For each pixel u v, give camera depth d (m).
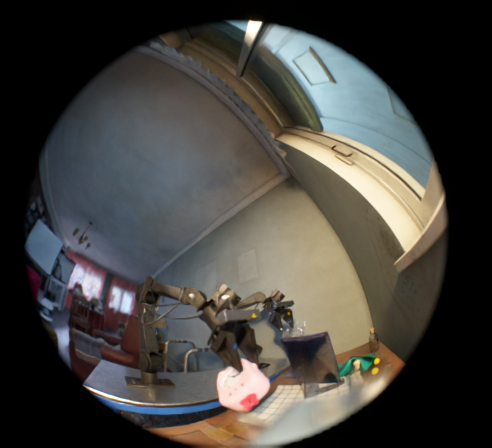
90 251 2.543
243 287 1.181
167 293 0.368
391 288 0.168
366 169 0.226
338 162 0.337
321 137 0.376
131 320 0.726
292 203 1.245
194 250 2.315
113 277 3.748
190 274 2.010
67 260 1.287
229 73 0.382
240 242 1.529
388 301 0.181
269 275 1.058
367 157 0.194
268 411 0.084
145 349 0.233
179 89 0.600
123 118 0.626
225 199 1.782
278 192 1.475
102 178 1.104
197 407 0.114
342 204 0.435
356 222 0.365
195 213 1.932
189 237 2.365
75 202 1.139
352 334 0.387
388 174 0.138
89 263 2.856
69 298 1.335
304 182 0.963
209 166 1.382
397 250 0.135
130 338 0.607
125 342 0.551
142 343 0.247
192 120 0.923
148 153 1.099
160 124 0.870
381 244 0.216
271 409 0.090
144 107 0.639
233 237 1.671
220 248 1.757
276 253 1.116
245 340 0.246
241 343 0.248
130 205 1.620
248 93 0.529
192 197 1.702
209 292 1.477
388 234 0.167
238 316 0.237
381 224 0.192
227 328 0.240
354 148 0.233
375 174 0.197
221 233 1.925
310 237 0.947
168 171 1.347
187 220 2.028
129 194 1.466
